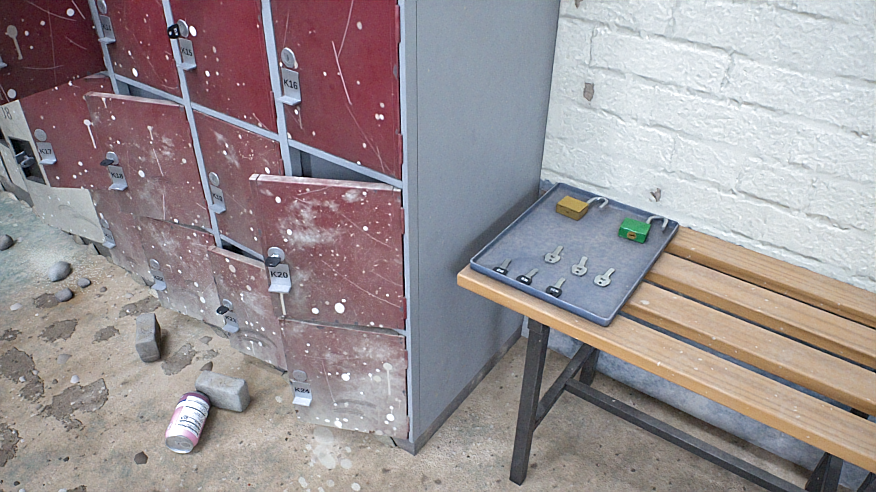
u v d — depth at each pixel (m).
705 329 0.892
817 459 1.194
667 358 0.846
